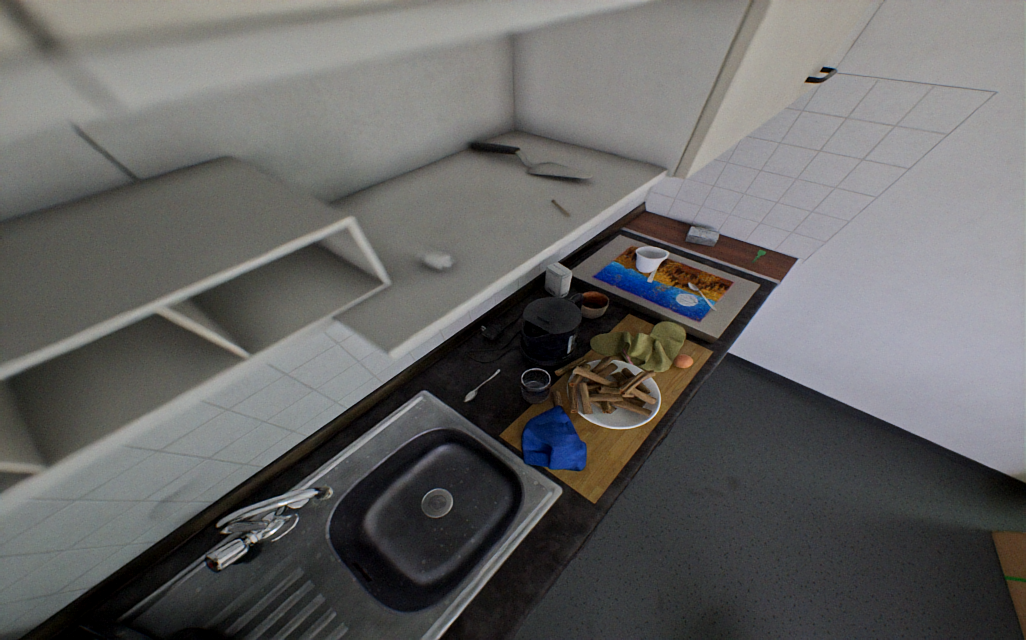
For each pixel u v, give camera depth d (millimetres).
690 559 1282
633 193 462
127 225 265
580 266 1167
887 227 1021
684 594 1215
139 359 284
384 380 872
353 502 786
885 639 1129
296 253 374
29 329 195
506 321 1061
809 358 1549
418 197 459
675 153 479
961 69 738
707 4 350
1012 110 739
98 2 75
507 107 567
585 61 458
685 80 409
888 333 1255
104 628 578
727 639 1137
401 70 414
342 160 432
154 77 92
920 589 1212
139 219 270
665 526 1354
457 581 679
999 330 1049
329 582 643
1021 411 1187
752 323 1591
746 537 1324
